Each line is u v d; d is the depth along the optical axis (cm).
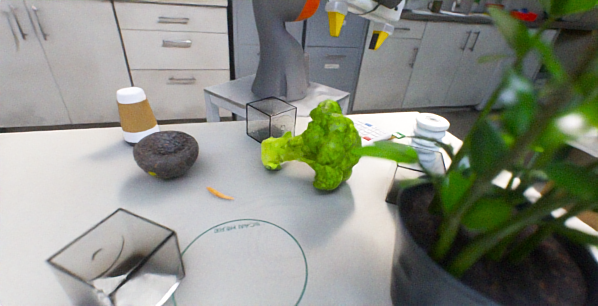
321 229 40.8
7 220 37.3
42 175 45.4
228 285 32.3
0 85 160.4
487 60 22.9
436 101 265.9
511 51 260.0
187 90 192.4
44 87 167.2
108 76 173.9
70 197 41.8
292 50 103.0
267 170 51.9
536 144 12.7
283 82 107.0
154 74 180.9
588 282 23.2
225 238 37.9
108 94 179.3
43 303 28.9
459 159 25.0
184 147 47.0
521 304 21.2
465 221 18.5
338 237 39.8
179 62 181.5
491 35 243.6
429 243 25.4
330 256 36.9
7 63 156.0
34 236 35.6
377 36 43.8
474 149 15.3
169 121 207.3
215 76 192.9
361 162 57.0
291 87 107.7
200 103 199.9
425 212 28.8
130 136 52.9
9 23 147.4
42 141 53.6
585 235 14.6
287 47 101.7
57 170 46.8
